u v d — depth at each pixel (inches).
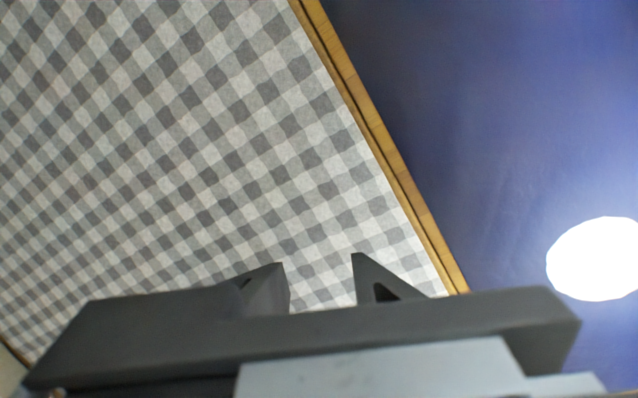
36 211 12.89
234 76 9.08
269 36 8.47
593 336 9.81
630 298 9.12
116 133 10.67
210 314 2.09
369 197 9.52
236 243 11.29
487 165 8.61
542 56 7.45
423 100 8.35
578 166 8.15
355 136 8.96
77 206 12.25
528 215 8.87
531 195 8.66
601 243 8.73
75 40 9.73
